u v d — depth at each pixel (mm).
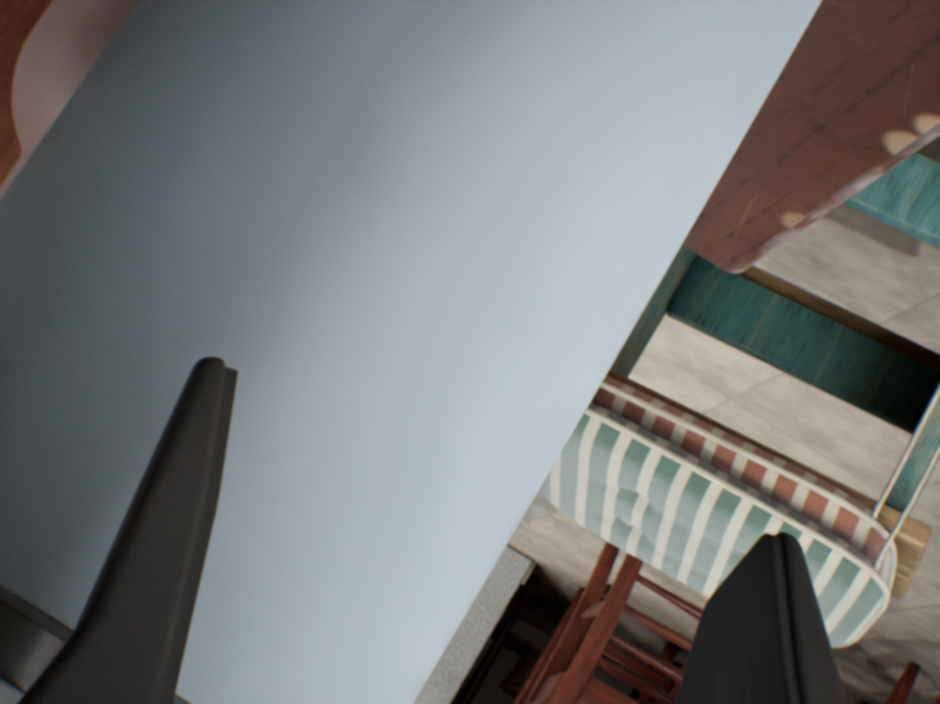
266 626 214
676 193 247
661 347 3025
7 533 208
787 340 1854
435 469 225
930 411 1559
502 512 239
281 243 218
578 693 3885
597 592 4325
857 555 1557
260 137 222
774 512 1549
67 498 209
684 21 239
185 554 130
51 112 341
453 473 227
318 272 218
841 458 3040
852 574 1555
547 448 244
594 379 249
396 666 230
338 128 222
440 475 226
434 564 229
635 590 4816
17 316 220
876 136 459
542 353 234
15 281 223
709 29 242
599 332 243
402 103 223
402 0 226
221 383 142
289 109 222
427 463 224
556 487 1791
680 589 4530
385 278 220
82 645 122
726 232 562
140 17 243
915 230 1717
